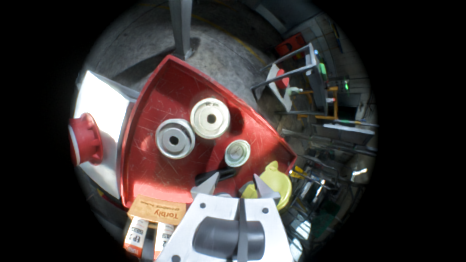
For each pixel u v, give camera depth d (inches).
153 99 6.46
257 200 2.48
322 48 27.76
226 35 32.82
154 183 7.29
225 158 9.23
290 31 37.36
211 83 7.52
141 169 6.57
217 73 35.68
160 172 7.55
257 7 29.32
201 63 32.16
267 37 43.49
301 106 71.57
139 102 5.17
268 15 34.15
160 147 5.44
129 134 5.23
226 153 9.55
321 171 84.33
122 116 5.11
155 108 6.70
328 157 205.30
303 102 73.63
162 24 18.00
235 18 31.27
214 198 2.75
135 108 5.06
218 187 10.64
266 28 42.00
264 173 11.51
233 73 38.46
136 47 16.96
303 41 21.65
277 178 9.94
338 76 33.87
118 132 5.02
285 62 54.14
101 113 3.51
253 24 36.95
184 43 20.95
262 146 12.40
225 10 26.94
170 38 23.22
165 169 7.76
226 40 33.58
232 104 9.59
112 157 4.64
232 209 2.20
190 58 29.84
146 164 6.82
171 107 7.32
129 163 5.87
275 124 54.84
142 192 6.57
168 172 7.92
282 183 9.06
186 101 7.78
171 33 22.38
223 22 29.81
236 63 38.12
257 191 3.75
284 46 31.22
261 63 43.98
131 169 5.99
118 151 5.34
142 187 6.60
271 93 49.78
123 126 5.57
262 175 11.26
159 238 2.68
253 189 10.01
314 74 14.97
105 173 3.81
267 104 49.38
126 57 16.09
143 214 4.12
